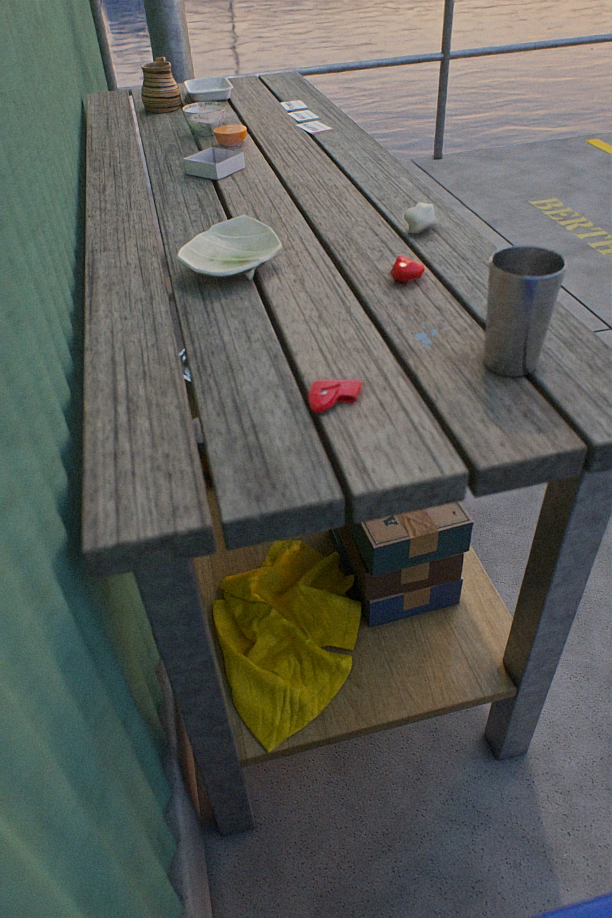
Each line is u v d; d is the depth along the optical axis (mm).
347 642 1152
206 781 1018
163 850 867
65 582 626
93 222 1180
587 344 805
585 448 666
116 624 816
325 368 794
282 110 1679
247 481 652
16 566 492
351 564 1208
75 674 595
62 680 507
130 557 611
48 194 924
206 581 1273
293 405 742
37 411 611
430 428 700
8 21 909
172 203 1230
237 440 701
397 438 690
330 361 805
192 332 874
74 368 849
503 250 727
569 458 668
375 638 1159
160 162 1415
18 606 442
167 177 1340
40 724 483
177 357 831
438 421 729
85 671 612
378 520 1080
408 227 1093
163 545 612
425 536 1054
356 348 824
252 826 1158
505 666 1106
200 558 1317
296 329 866
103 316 919
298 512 626
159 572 705
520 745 1210
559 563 871
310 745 1032
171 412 744
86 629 675
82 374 933
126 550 605
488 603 1202
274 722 1048
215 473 664
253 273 974
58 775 454
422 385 760
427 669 1110
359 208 1166
